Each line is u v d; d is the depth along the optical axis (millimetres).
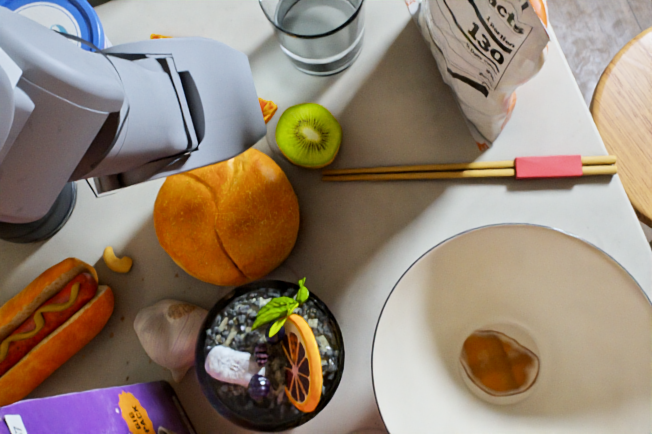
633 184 848
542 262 501
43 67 266
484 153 580
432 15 496
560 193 567
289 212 545
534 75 455
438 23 491
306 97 605
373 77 602
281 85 609
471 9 452
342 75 605
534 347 540
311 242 582
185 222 543
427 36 577
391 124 593
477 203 573
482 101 524
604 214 561
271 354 409
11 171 277
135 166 400
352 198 585
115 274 594
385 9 612
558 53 588
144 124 366
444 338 532
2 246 610
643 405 464
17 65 264
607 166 561
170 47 438
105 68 335
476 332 547
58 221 594
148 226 599
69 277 557
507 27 419
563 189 568
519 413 525
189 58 447
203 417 565
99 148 331
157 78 407
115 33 635
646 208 841
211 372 409
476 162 574
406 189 581
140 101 361
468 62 487
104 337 586
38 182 287
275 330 394
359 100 599
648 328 467
